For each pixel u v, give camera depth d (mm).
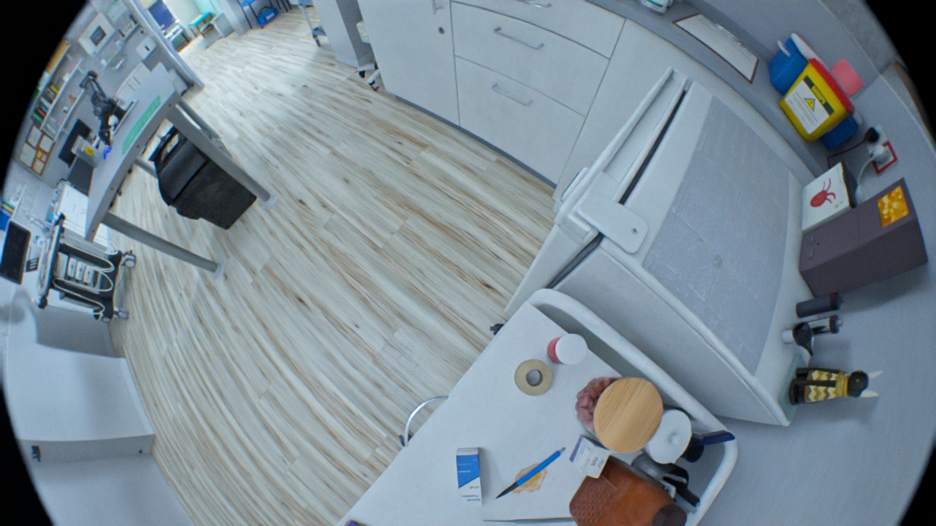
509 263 1170
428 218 1219
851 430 119
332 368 1077
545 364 417
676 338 340
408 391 1058
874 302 147
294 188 1278
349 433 1016
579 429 416
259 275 1172
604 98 642
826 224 237
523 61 697
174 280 1178
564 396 429
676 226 298
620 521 255
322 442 1004
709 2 363
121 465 584
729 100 383
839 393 145
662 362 434
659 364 450
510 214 1220
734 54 343
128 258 1122
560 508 384
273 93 1501
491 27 636
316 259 1185
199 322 1119
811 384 196
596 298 431
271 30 1857
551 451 409
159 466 887
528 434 416
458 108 1106
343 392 1055
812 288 270
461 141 1316
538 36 585
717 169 322
